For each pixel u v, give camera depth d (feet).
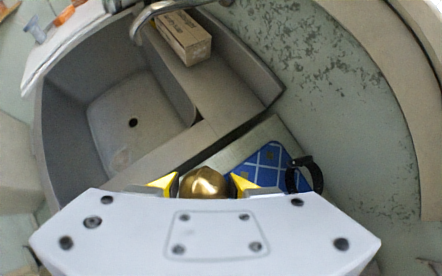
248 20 0.661
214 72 0.964
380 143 0.402
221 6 0.735
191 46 0.793
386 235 0.414
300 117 0.778
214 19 0.818
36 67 0.742
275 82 0.725
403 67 0.180
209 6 0.816
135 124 1.695
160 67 1.202
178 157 0.790
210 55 1.004
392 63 0.212
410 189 0.268
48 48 0.808
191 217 0.165
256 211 0.183
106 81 1.625
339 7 0.258
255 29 0.668
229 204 0.200
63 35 0.872
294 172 0.828
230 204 0.200
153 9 0.489
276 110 0.936
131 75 1.856
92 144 1.483
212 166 0.799
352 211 0.693
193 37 0.792
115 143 1.601
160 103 1.808
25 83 0.681
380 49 0.227
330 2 0.270
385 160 0.397
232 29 0.807
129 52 1.531
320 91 0.574
